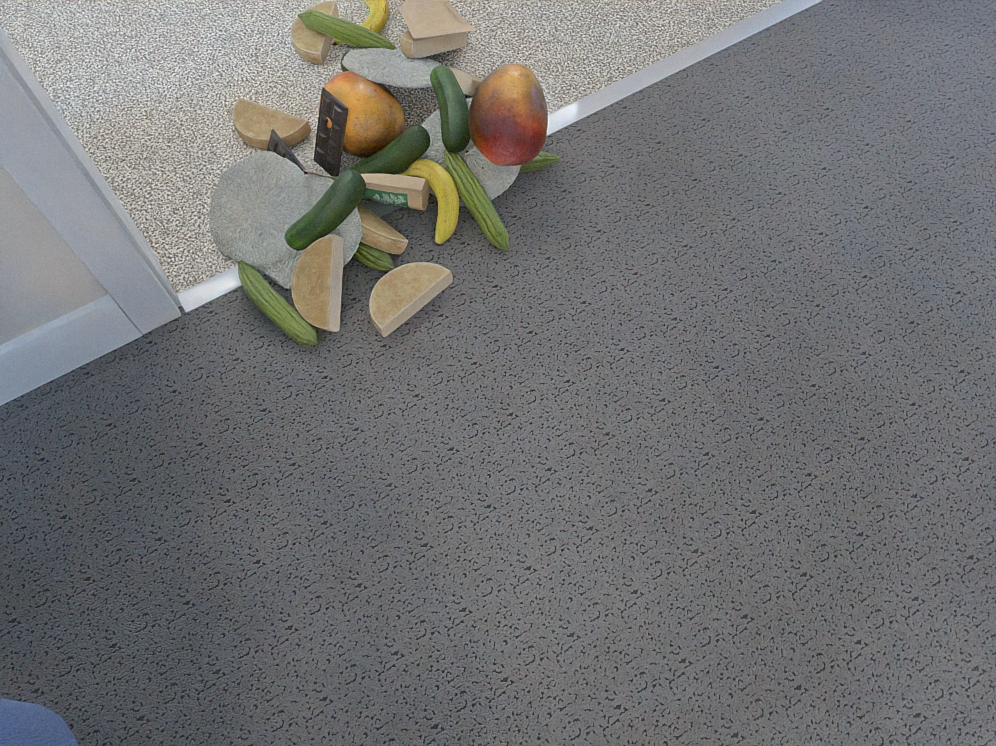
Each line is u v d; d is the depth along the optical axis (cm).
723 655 93.5
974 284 117.0
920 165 127.6
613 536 100.3
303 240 113.4
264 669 93.6
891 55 139.2
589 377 110.8
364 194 113.5
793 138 130.7
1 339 103.5
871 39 141.2
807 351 112.2
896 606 95.8
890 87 135.7
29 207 90.8
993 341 112.5
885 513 101.2
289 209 117.7
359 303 117.0
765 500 102.2
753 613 95.7
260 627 95.8
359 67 125.7
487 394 109.8
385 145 124.5
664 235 121.9
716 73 137.8
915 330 113.5
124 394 110.7
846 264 118.9
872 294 116.4
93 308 106.7
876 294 116.4
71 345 108.8
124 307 108.7
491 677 92.8
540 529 100.9
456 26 134.8
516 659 93.7
